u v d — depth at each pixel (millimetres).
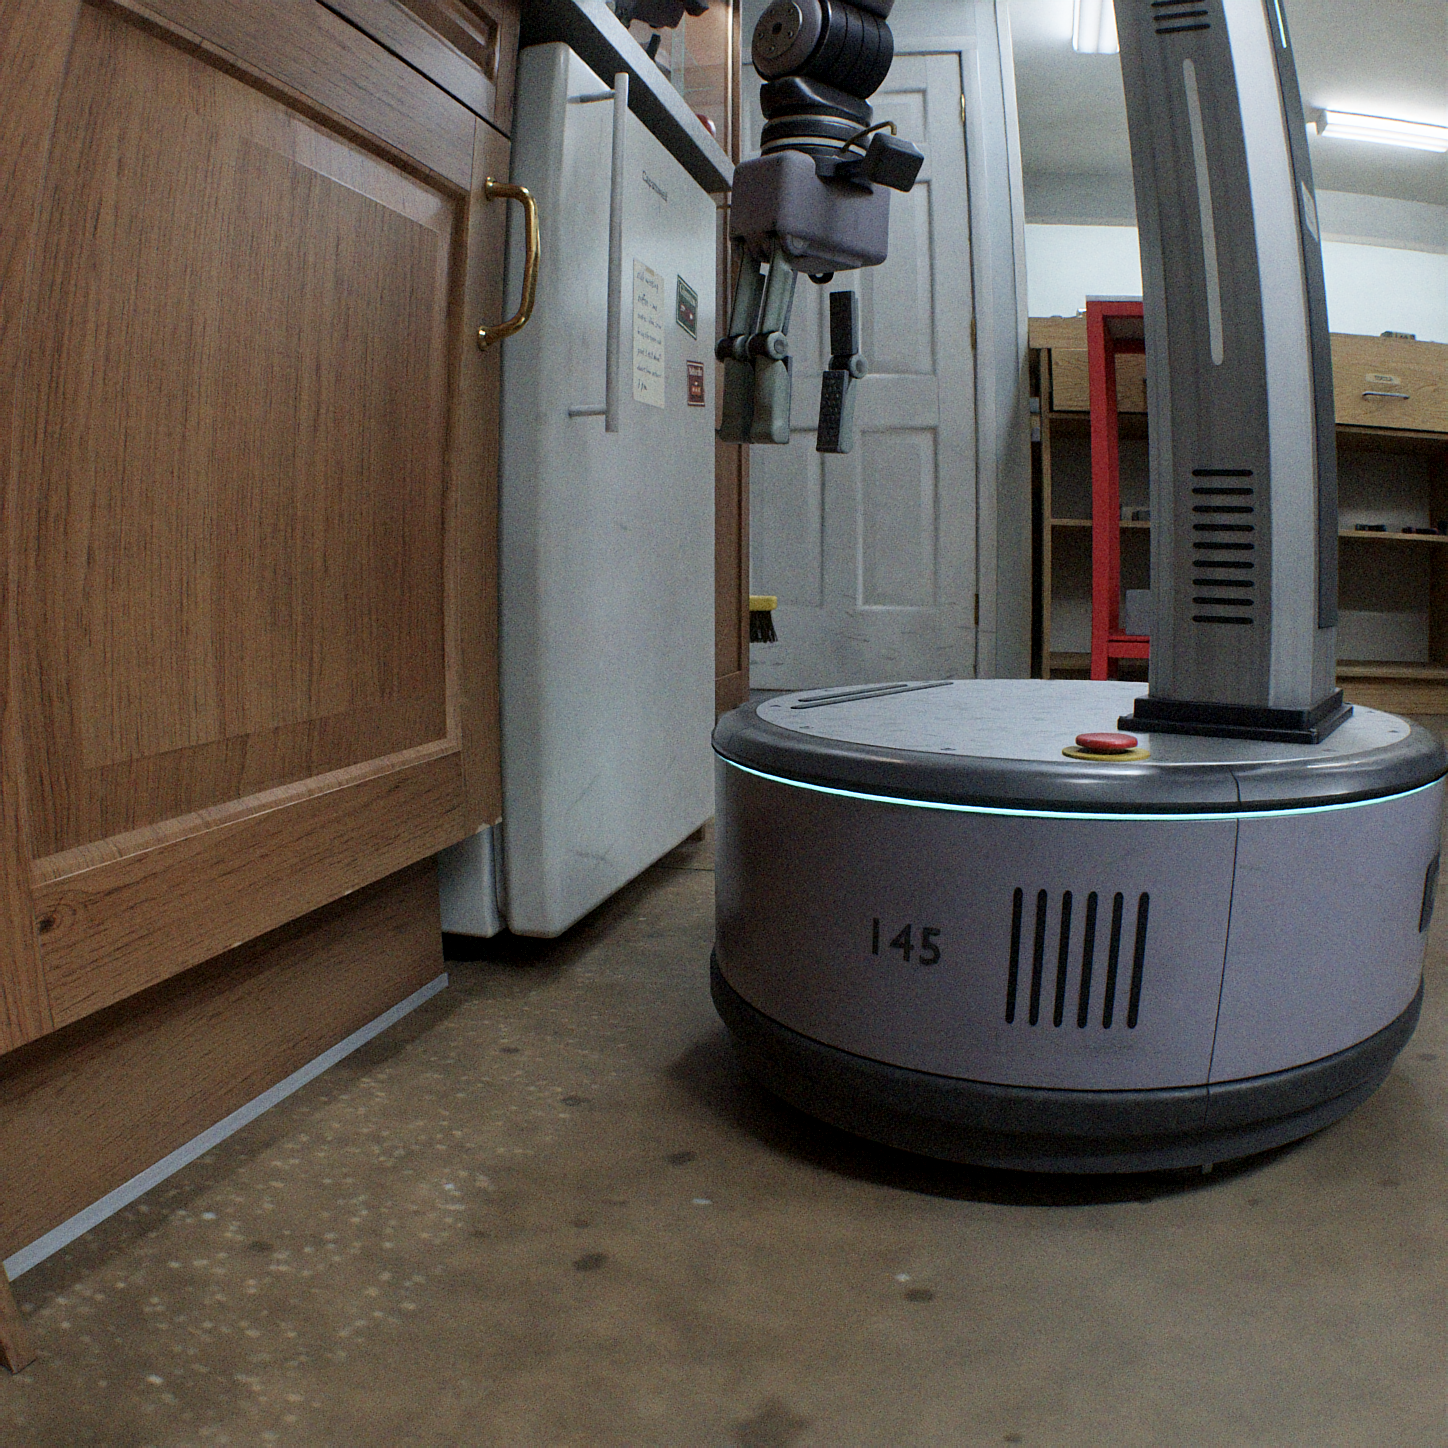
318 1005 777
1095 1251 547
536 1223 590
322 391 664
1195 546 665
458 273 832
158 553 526
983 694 902
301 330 635
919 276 3275
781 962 669
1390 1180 569
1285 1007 555
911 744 641
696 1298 521
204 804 577
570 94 929
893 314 3303
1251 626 648
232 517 586
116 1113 553
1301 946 553
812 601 3447
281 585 636
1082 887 555
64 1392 367
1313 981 558
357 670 724
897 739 660
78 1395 368
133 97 453
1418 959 629
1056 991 562
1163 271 658
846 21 576
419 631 804
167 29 466
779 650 3472
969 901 578
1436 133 3653
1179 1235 552
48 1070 503
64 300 440
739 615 2478
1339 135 3866
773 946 676
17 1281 442
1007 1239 568
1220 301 637
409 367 768
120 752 501
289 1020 739
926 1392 437
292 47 575
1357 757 575
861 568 3404
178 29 473
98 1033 547
